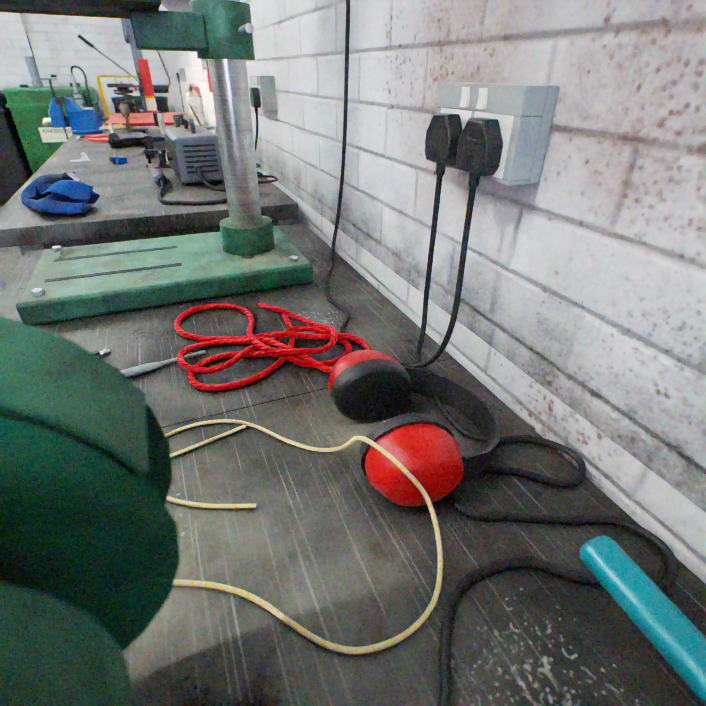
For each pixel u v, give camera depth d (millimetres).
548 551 362
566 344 460
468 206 478
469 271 588
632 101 350
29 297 661
